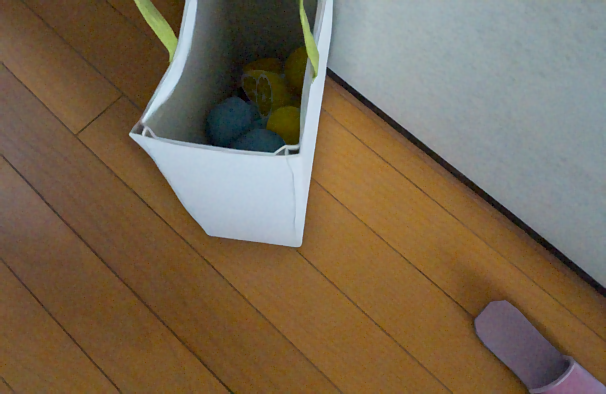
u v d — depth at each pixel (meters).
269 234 0.666
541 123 0.549
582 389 0.631
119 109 0.802
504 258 0.736
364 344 0.694
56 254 0.727
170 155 0.427
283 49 0.771
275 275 0.722
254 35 0.746
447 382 0.680
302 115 0.410
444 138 0.714
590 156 0.532
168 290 0.713
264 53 0.789
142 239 0.736
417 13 0.561
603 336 0.702
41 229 0.739
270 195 0.497
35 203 0.751
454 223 0.751
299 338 0.695
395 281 0.722
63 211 0.748
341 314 0.706
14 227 0.739
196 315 0.703
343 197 0.761
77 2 0.867
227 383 0.676
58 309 0.703
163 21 0.400
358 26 0.662
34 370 0.677
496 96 0.570
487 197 0.750
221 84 0.698
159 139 0.400
